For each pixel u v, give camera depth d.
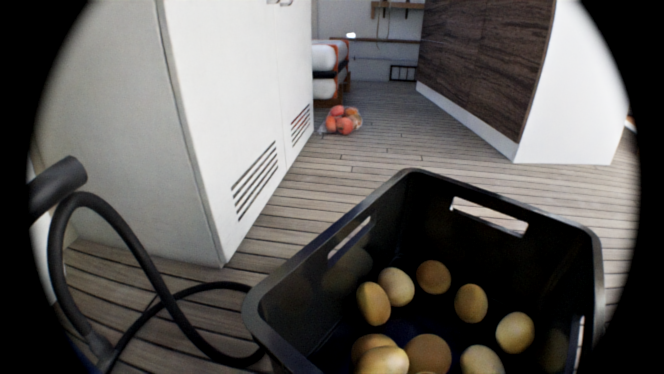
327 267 0.385
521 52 0.999
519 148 1.086
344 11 2.378
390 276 0.532
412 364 0.399
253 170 0.696
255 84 0.656
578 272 0.359
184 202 0.521
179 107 0.416
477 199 0.475
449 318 0.509
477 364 0.381
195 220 0.542
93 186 0.549
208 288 0.556
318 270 0.366
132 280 0.571
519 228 0.747
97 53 0.384
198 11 0.408
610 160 1.132
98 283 0.554
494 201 0.456
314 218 0.781
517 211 0.436
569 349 0.272
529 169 1.072
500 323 0.456
